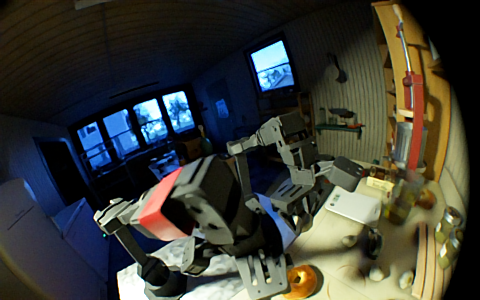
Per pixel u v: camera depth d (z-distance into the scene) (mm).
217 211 115
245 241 157
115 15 727
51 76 1012
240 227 143
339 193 462
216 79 3573
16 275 333
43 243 679
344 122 1486
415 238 135
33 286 402
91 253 1369
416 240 129
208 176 120
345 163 153
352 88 1180
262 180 2525
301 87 1891
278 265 142
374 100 971
